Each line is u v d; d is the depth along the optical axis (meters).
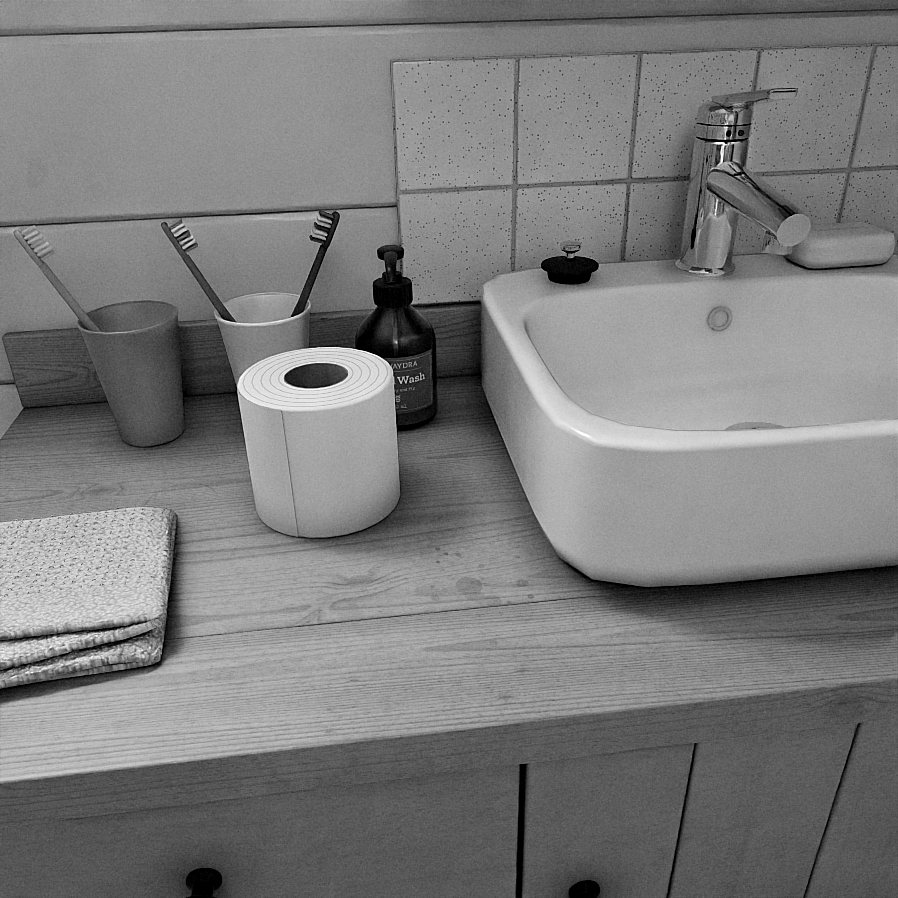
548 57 0.665
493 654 0.453
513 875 0.495
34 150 0.657
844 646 0.452
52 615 0.456
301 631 0.473
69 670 0.438
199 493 0.609
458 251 0.731
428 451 0.657
